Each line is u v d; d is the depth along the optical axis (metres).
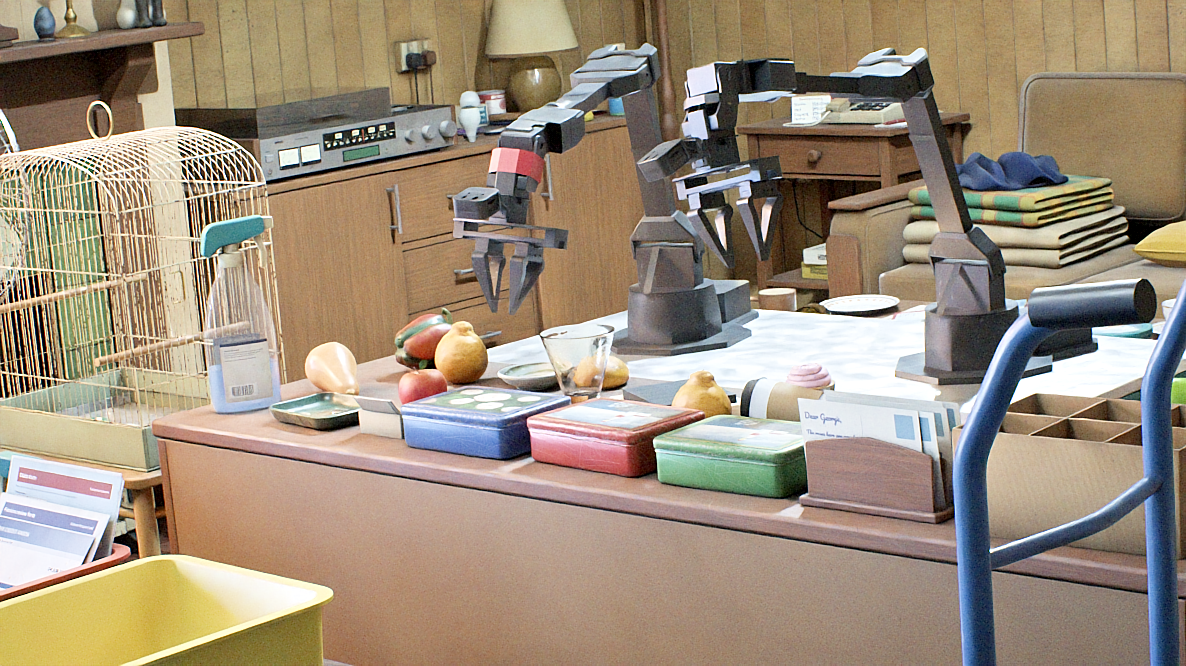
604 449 2.649
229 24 6.290
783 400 2.738
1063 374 3.065
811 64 7.131
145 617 2.520
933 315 3.108
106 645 2.484
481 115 6.809
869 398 2.440
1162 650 2.023
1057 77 6.359
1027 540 1.836
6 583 2.625
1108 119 6.209
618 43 6.818
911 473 2.366
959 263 3.116
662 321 3.426
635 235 3.459
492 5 6.822
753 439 2.540
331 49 6.556
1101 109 6.225
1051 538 1.847
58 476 2.666
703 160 2.739
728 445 2.526
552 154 6.516
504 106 6.866
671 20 7.465
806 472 2.516
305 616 2.331
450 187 6.274
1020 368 1.740
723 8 7.315
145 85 5.693
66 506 2.636
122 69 5.491
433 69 6.842
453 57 6.896
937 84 6.839
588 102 3.174
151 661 2.182
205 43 6.236
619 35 7.404
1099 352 3.179
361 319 6.052
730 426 2.607
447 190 6.267
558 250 6.561
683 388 2.767
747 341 3.445
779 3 7.166
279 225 5.834
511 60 7.069
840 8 7.017
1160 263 5.653
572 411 2.744
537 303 6.544
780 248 7.351
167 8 6.136
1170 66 6.320
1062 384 3.009
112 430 3.308
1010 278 5.746
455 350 3.179
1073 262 5.812
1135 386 3.005
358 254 6.029
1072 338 3.190
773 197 2.740
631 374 3.284
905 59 2.964
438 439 2.818
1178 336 1.956
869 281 6.035
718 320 3.474
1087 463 2.207
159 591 2.529
